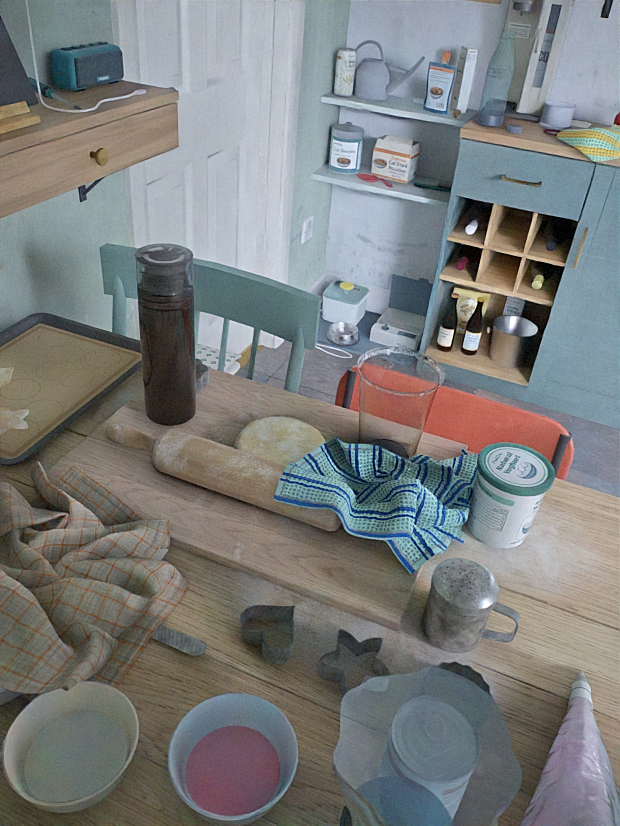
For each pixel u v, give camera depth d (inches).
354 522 32.69
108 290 49.83
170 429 36.32
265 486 33.82
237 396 43.22
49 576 29.48
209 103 76.90
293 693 27.94
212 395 43.09
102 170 46.89
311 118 95.87
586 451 92.39
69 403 42.12
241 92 82.61
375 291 117.31
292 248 103.40
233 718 25.69
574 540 36.26
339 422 41.87
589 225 83.45
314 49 90.29
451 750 22.07
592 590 33.56
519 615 29.30
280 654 28.52
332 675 28.20
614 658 30.46
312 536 33.98
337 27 94.98
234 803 23.51
